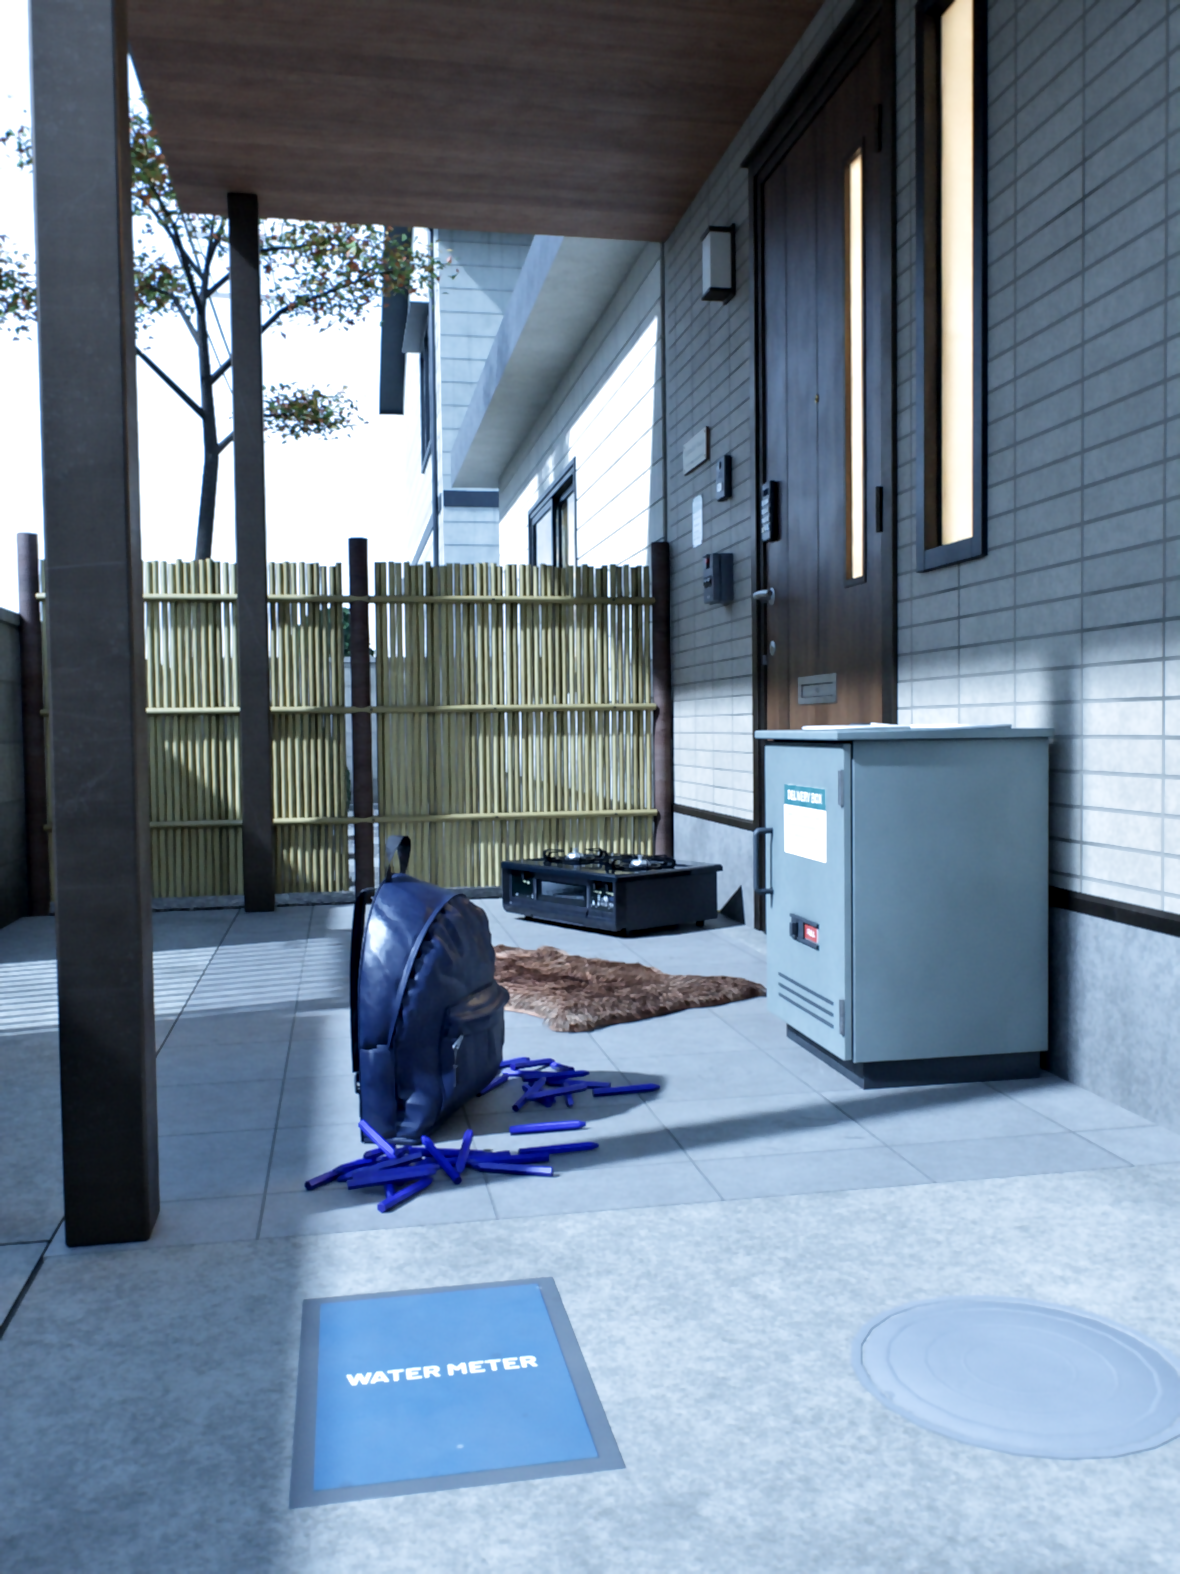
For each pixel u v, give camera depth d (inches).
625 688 195.69
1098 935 86.39
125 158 63.46
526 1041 103.85
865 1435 45.78
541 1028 108.27
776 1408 47.66
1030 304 93.50
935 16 108.49
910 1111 83.86
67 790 62.43
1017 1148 76.34
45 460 61.66
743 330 159.18
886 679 118.18
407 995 77.40
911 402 113.15
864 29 120.58
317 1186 71.26
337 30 135.19
